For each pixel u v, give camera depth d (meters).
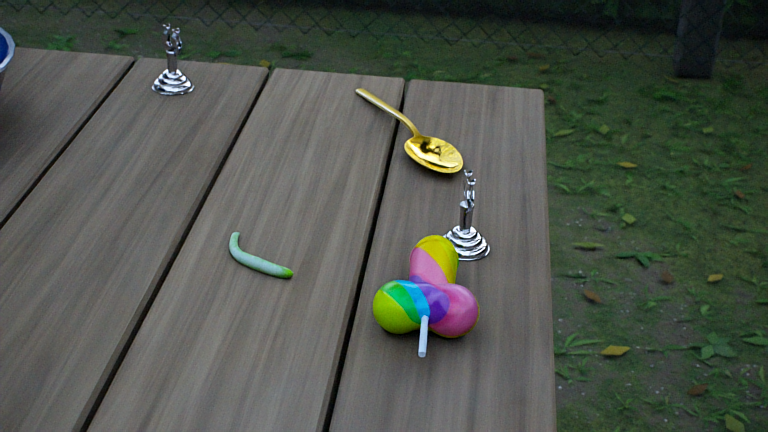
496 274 0.856
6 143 1.009
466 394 0.728
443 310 0.762
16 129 1.035
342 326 0.789
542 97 1.161
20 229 0.881
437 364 0.755
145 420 0.691
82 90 1.118
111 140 1.025
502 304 0.821
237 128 1.065
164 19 3.423
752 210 2.653
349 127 1.072
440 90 1.160
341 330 0.785
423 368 0.750
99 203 0.923
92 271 0.834
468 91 1.161
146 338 0.765
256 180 0.970
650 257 2.442
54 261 0.843
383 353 0.762
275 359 0.751
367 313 0.803
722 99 3.230
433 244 0.822
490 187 0.979
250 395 0.717
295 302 0.811
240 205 0.931
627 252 2.457
